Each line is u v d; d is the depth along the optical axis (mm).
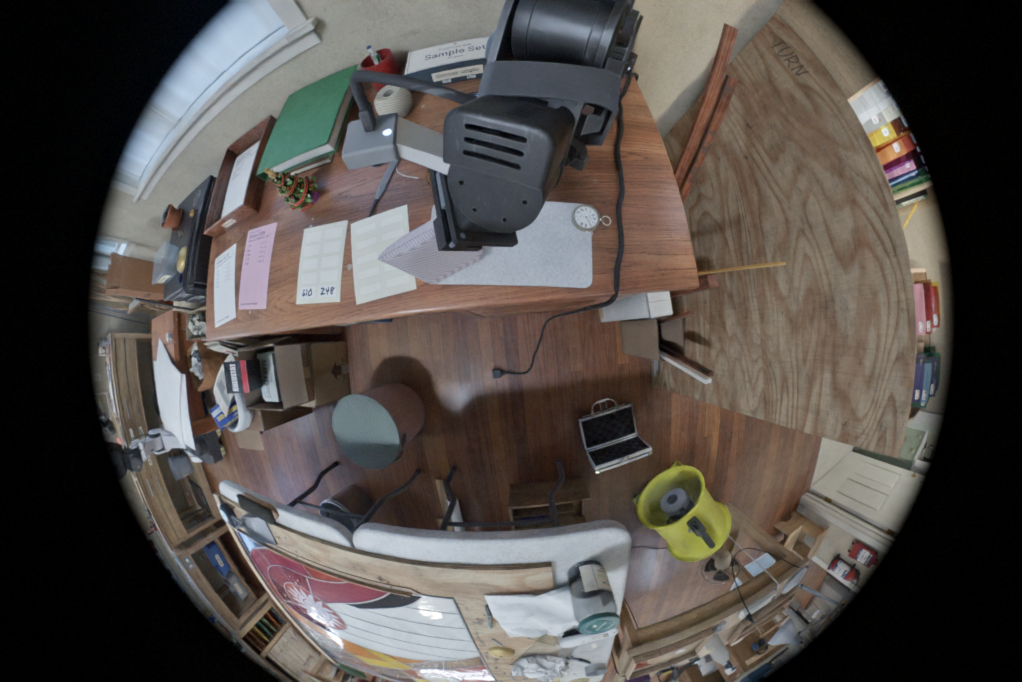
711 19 287
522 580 434
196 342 740
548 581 434
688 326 941
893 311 174
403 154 145
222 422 672
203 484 1075
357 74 86
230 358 722
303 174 467
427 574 434
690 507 905
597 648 435
